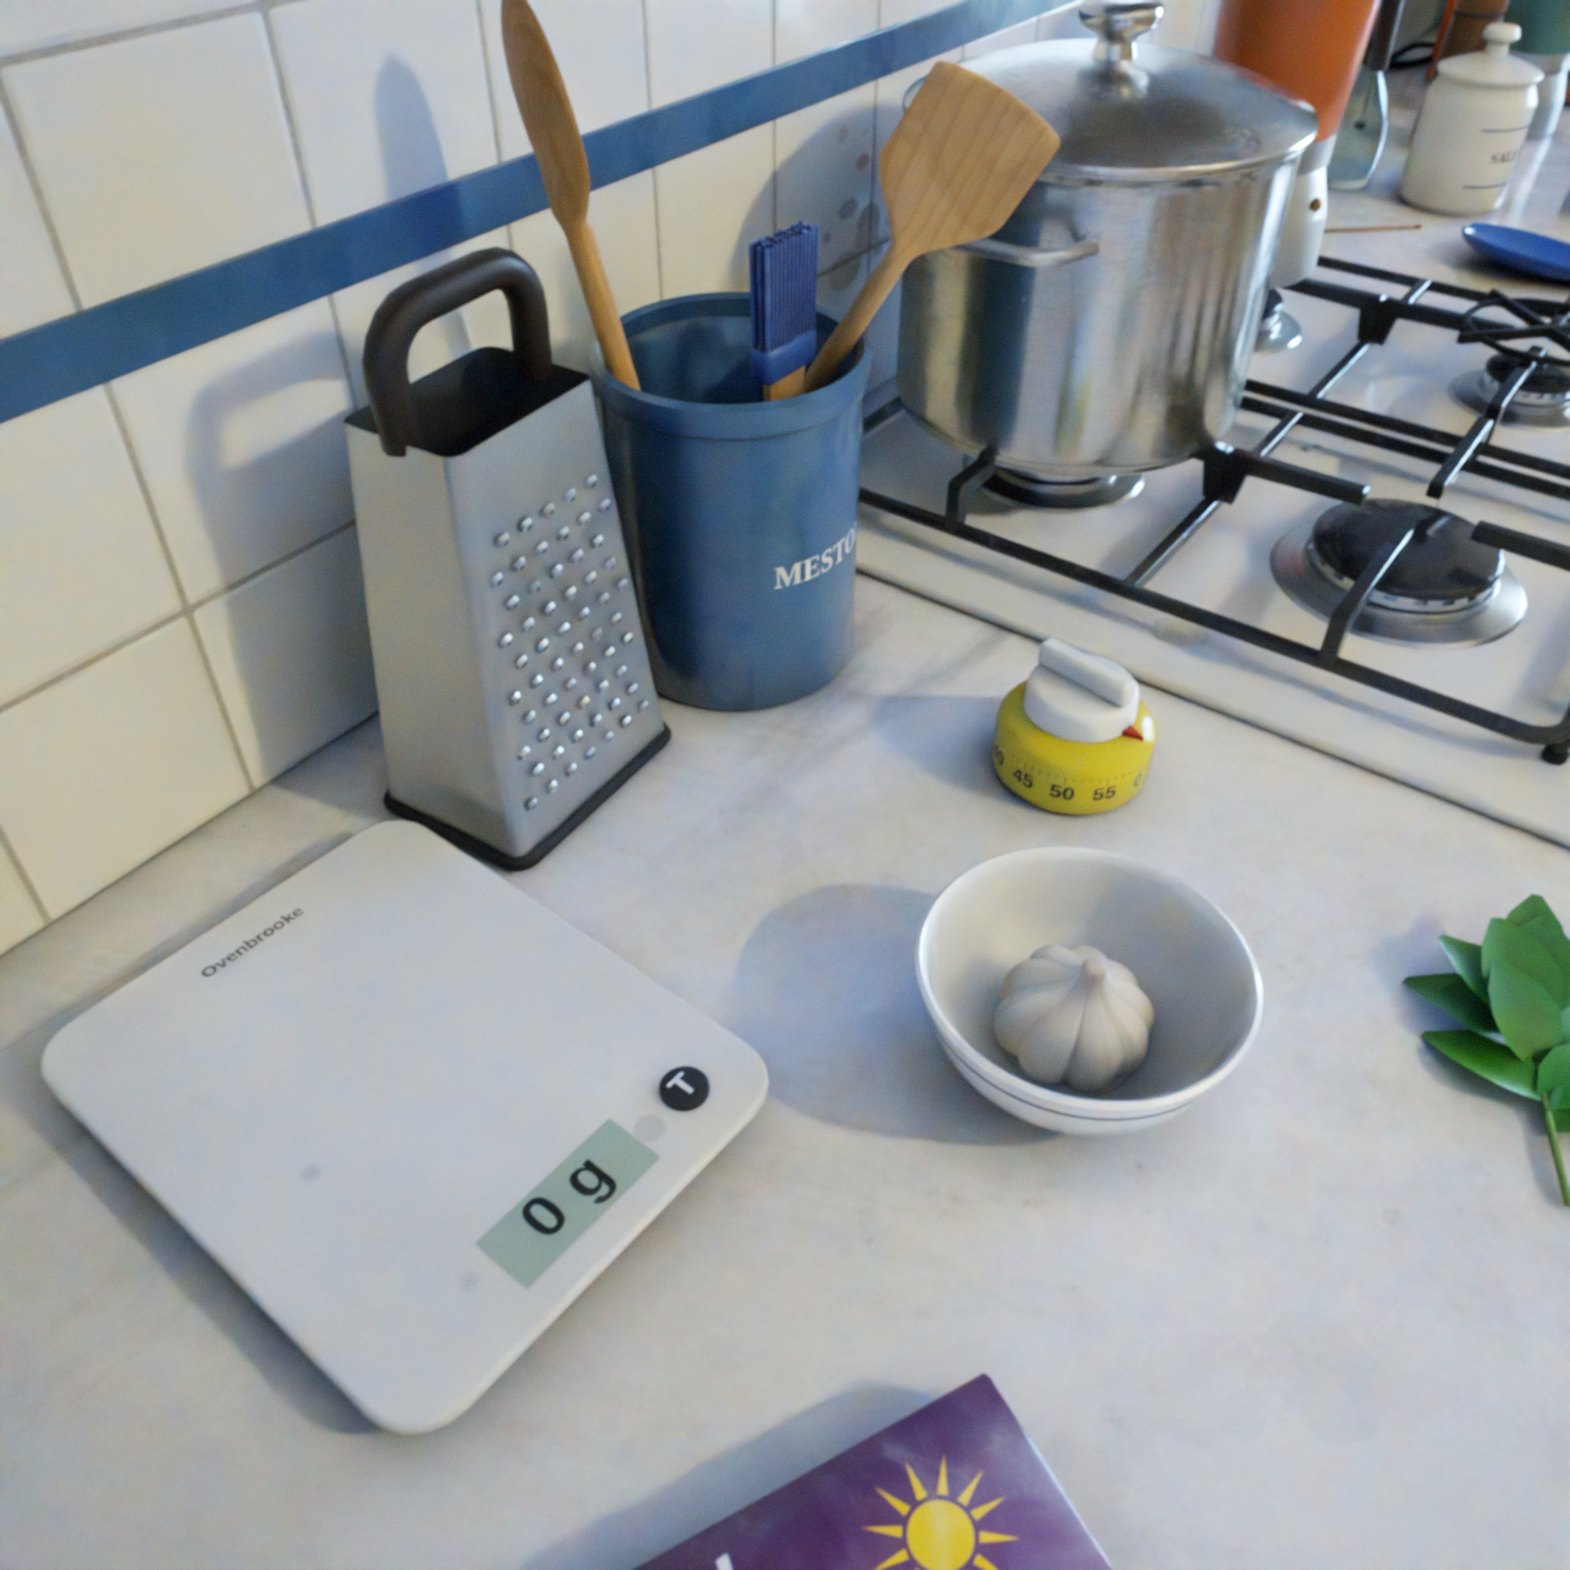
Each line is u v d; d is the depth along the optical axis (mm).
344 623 609
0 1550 371
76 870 544
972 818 595
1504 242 1113
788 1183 458
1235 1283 431
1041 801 594
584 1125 454
